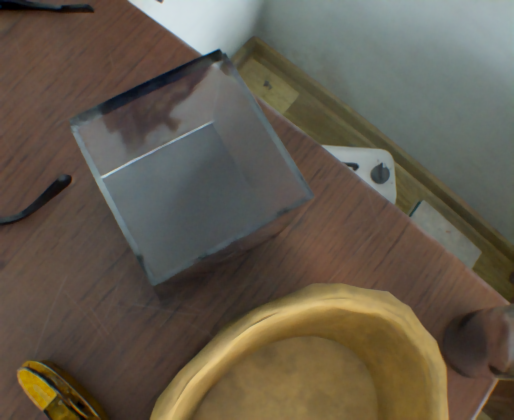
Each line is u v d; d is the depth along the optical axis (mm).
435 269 302
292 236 294
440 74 936
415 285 298
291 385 266
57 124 289
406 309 240
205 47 1010
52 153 284
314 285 240
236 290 282
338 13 986
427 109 1046
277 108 1259
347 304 238
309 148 308
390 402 262
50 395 218
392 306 239
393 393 260
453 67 898
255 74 1273
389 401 263
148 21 313
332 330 266
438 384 234
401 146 1219
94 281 272
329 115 1272
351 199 304
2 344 255
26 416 248
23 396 251
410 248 303
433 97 1003
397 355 253
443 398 232
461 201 1213
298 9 1054
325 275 291
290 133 308
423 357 238
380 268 297
